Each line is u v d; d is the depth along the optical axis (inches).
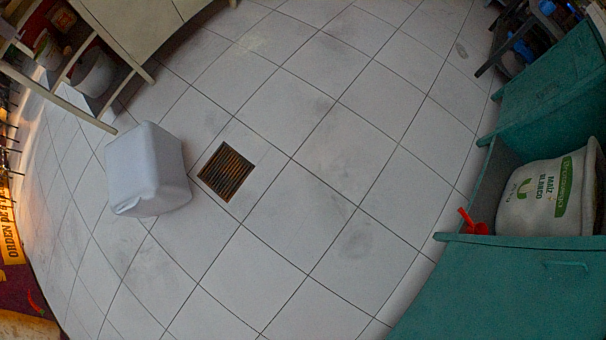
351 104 37.50
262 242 32.51
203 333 28.84
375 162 35.36
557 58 17.28
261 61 39.33
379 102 37.71
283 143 35.81
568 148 19.27
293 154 35.49
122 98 37.95
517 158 29.47
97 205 32.81
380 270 31.77
